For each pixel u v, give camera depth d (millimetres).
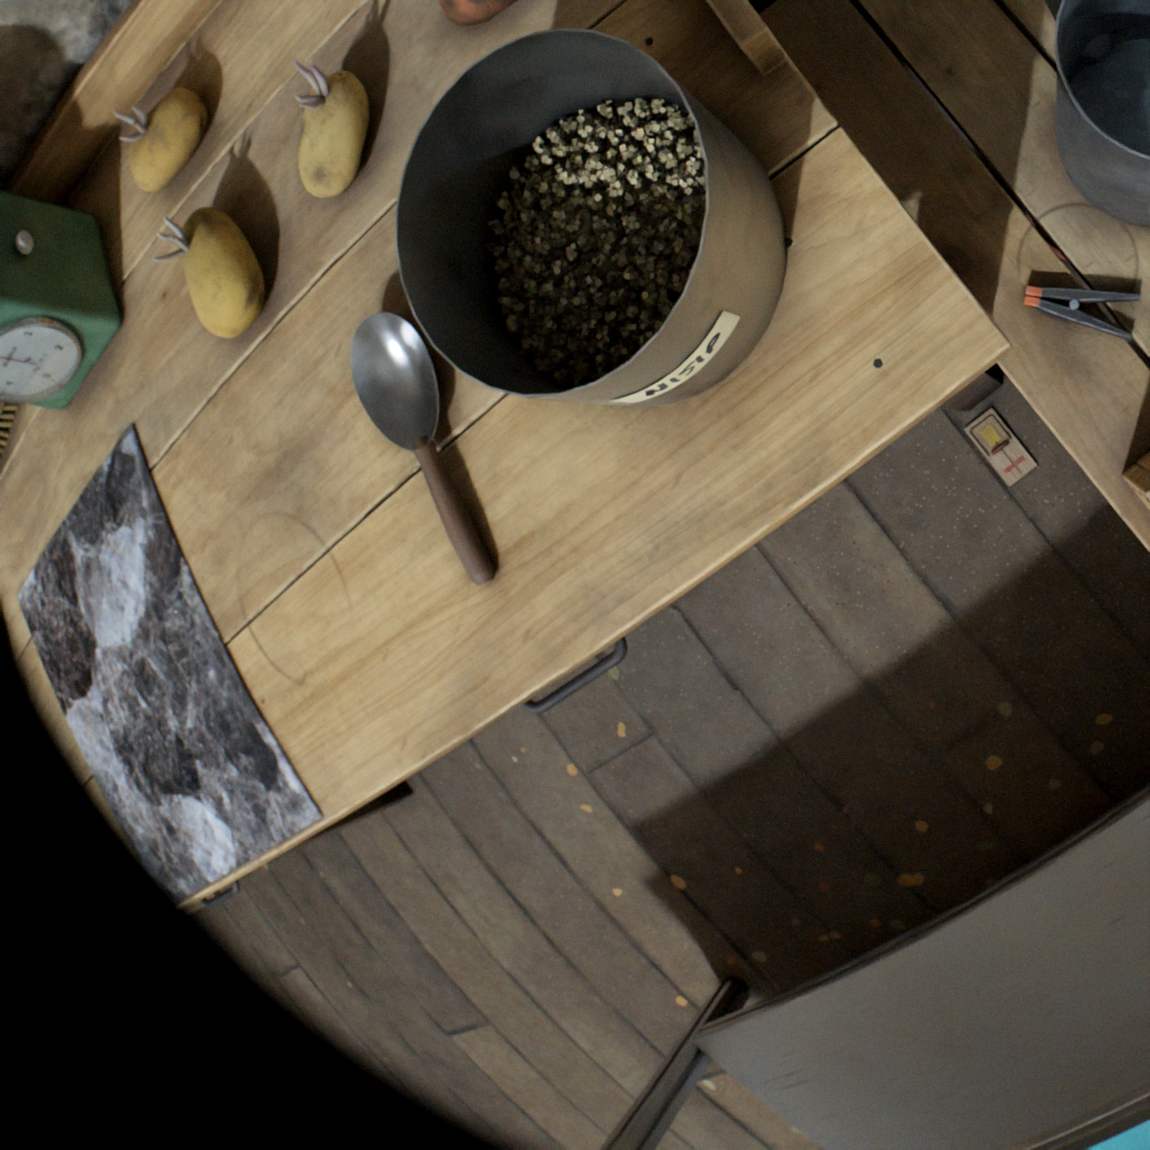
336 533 496
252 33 589
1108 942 918
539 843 1190
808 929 1141
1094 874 946
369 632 479
